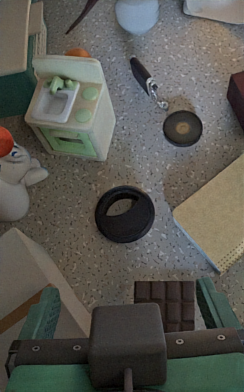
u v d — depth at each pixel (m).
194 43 0.548
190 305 0.408
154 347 0.139
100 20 0.593
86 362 0.163
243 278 0.415
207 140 0.485
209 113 0.499
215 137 0.485
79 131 0.414
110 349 0.140
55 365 0.161
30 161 0.436
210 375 0.146
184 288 0.416
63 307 0.332
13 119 0.542
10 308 0.338
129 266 0.440
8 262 0.354
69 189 0.487
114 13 0.595
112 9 0.599
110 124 0.489
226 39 0.543
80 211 0.474
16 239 0.362
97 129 0.435
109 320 0.159
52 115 0.415
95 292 0.434
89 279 0.441
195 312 0.410
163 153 0.487
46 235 0.469
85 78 0.424
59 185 0.491
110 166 0.491
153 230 0.452
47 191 0.491
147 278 0.432
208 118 0.497
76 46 0.578
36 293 0.340
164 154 0.486
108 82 0.542
